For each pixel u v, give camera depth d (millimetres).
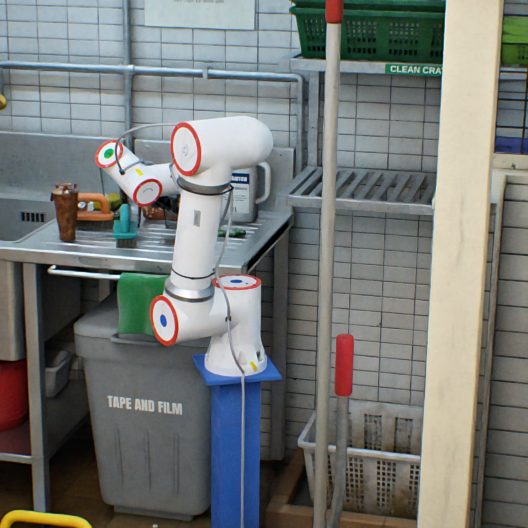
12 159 3914
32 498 3741
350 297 3794
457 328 1960
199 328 2790
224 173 2625
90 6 3737
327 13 2026
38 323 3388
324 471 2259
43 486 3525
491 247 1993
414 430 3773
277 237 3561
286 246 3744
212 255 2735
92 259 3278
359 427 3816
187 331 2773
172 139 2641
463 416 1998
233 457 2963
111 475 3602
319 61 3193
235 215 3613
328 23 2034
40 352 3418
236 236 3485
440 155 1891
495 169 2224
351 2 3148
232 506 3000
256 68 3667
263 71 3665
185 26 3678
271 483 3859
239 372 2878
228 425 2936
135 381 3467
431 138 3600
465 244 1920
